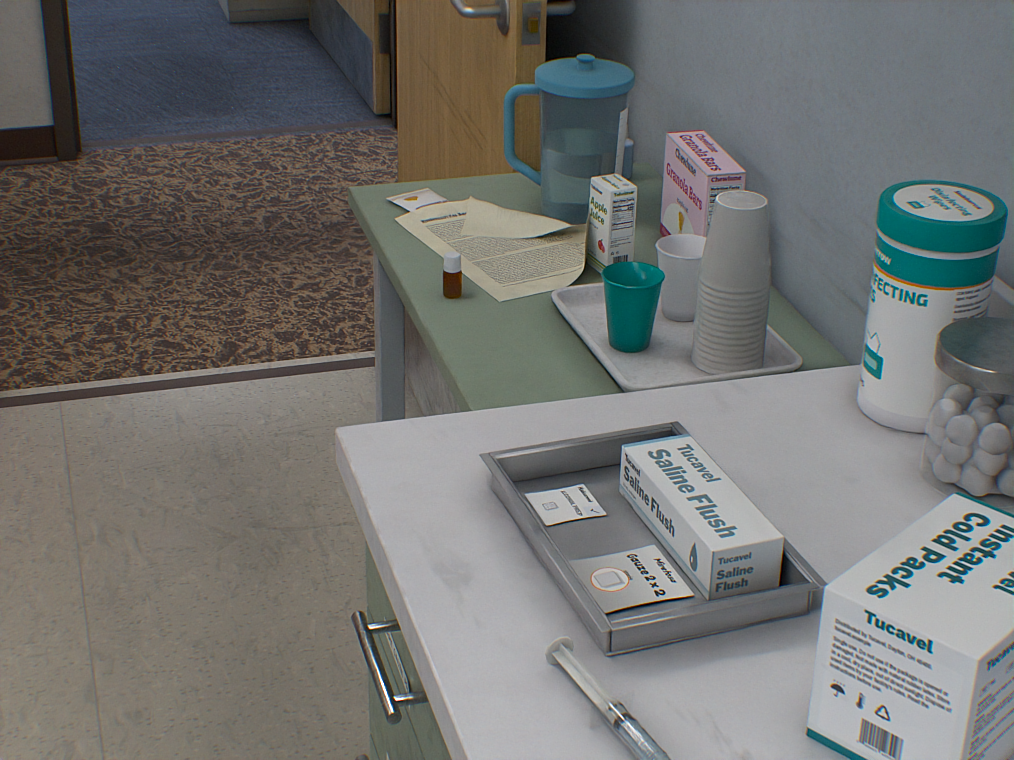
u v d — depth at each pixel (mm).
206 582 2889
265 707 2601
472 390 1812
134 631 2764
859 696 1108
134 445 3289
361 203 2268
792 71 1971
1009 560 1128
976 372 1364
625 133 2195
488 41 2551
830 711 1130
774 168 2049
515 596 1289
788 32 1970
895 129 1754
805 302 2007
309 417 3400
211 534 3020
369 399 3472
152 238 4173
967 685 1044
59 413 3393
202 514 3077
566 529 1367
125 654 2710
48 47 4472
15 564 2925
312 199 4418
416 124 3167
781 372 1831
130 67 5356
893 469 1467
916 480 1452
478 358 1878
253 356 3629
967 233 1428
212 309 3828
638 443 1400
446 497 1412
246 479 3187
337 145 4776
